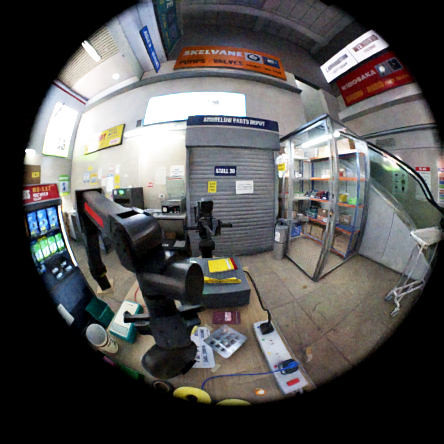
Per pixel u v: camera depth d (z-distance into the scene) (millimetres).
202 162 1922
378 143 1851
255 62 2296
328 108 2953
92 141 1630
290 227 1922
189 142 1691
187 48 1845
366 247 1211
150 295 116
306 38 1893
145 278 112
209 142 1747
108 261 1142
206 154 1931
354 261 1217
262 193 2130
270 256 1985
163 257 137
